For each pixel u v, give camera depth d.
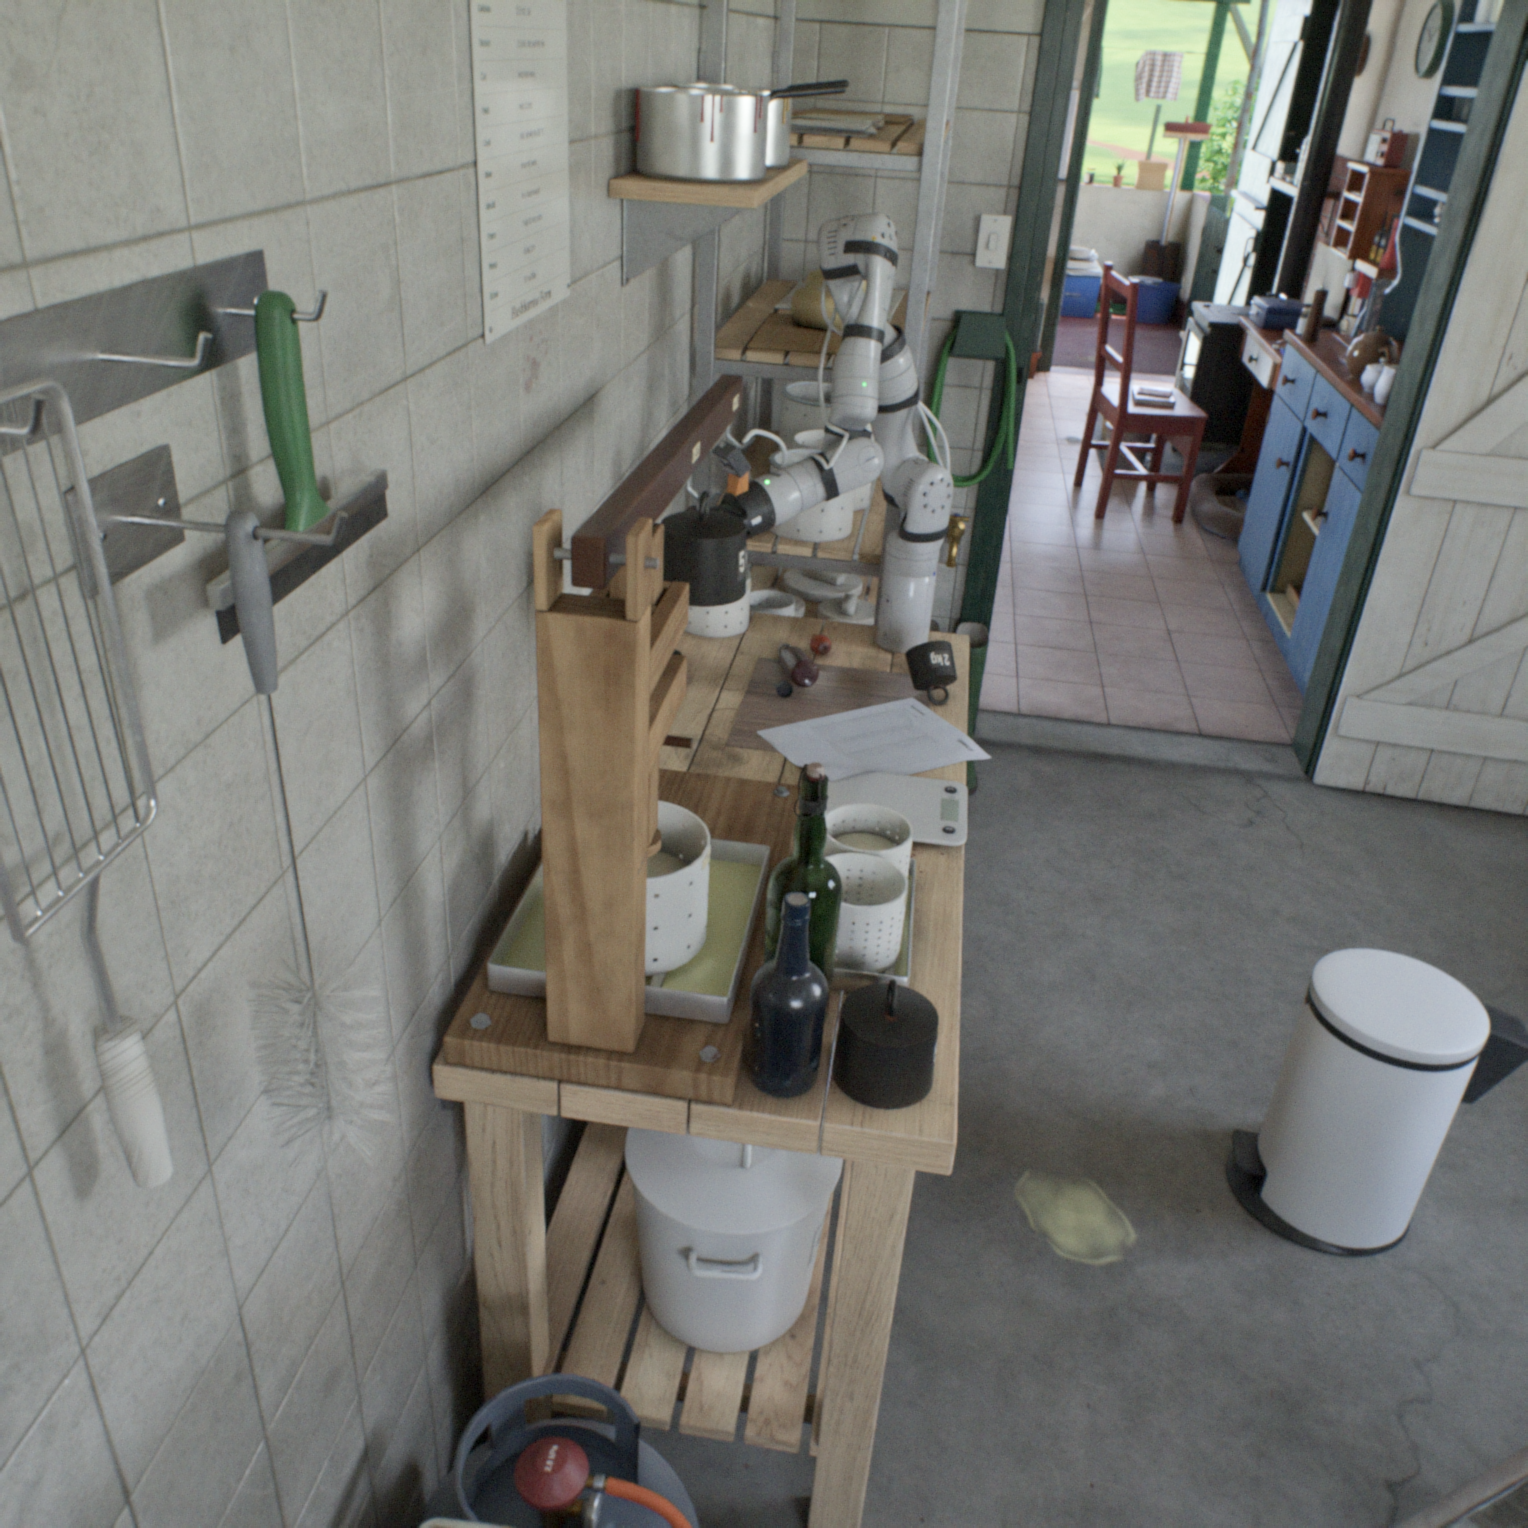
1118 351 8.671
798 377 2.331
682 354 2.253
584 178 1.553
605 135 1.625
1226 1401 1.904
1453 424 3.058
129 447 0.740
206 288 0.789
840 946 1.473
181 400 0.785
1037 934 2.887
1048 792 3.444
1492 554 3.172
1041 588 4.754
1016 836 3.243
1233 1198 2.246
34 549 0.671
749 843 1.617
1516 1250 2.180
